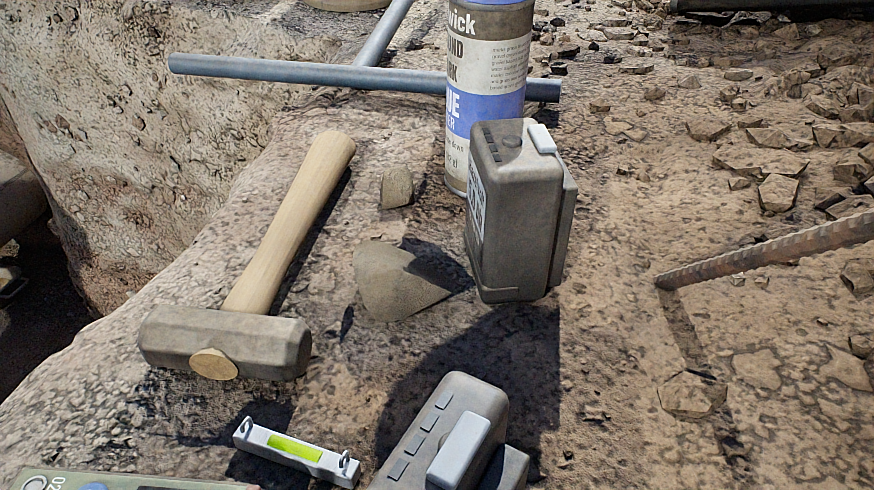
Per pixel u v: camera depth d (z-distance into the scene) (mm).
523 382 402
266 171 590
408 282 415
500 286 438
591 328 438
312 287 468
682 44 891
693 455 362
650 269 490
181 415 381
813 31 928
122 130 1334
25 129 1447
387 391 396
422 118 675
